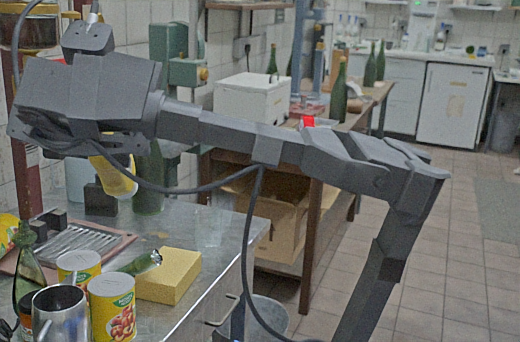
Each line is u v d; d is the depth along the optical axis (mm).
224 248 1204
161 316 948
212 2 2125
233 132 445
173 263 1041
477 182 4231
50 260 1072
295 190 2737
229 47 2501
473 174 4430
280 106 2359
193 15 1660
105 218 1320
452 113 4964
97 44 530
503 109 5373
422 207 445
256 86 2178
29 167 1093
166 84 1746
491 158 4903
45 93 426
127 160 578
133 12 1721
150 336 893
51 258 1070
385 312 2447
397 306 2499
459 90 4879
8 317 921
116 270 986
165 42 1699
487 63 4684
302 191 2725
